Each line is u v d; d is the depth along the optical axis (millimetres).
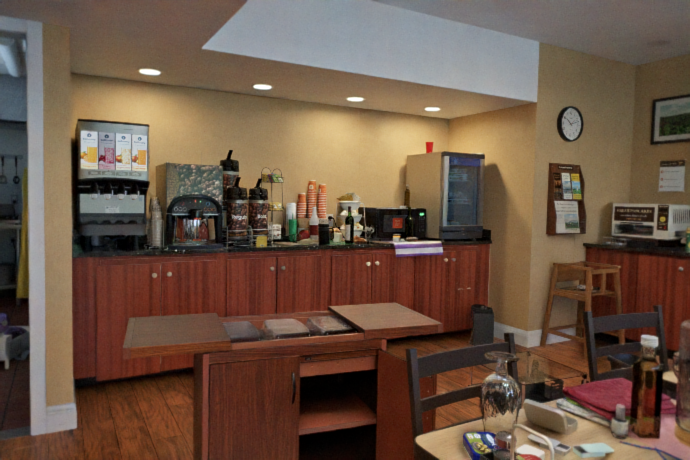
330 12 3329
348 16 3395
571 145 4558
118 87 3757
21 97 5226
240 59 3164
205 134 4084
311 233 4262
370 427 2160
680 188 4602
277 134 4381
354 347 2005
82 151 3063
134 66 3391
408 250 4269
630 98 4939
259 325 2295
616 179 4903
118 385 3340
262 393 1885
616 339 4556
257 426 1886
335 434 2448
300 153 4496
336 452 2274
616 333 4337
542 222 4429
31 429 2633
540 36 4146
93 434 2653
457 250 4604
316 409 2147
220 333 1917
